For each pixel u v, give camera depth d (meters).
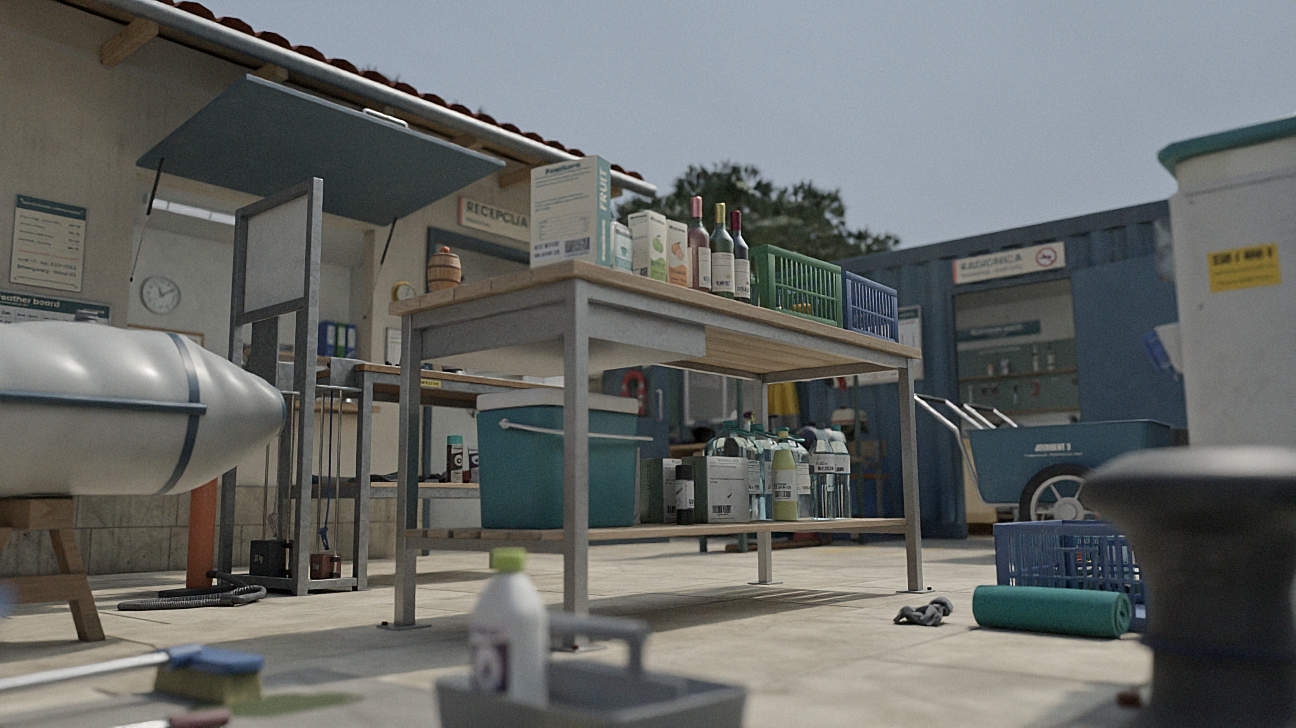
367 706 1.487
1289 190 1.703
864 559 5.275
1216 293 1.761
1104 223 7.379
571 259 2.144
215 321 7.920
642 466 3.022
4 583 2.129
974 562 4.932
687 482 2.736
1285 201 1.705
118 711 1.466
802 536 7.794
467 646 2.140
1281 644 1.088
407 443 2.523
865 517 7.780
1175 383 6.722
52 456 2.055
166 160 4.817
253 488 5.191
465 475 4.591
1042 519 5.511
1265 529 1.074
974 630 2.340
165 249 7.667
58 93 4.660
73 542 2.259
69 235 4.632
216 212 7.146
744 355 3.355
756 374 3.799
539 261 2.295
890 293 3.461
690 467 2.748
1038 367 9.872
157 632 2.431
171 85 5.082
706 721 1.051
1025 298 10.031
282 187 5.250
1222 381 1.741
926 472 8.156
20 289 4.458
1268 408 1.692
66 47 4.707
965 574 4.119
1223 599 1.103
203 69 5.222
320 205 3.585
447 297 2.422
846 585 3.626
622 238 2.385
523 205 6.936
